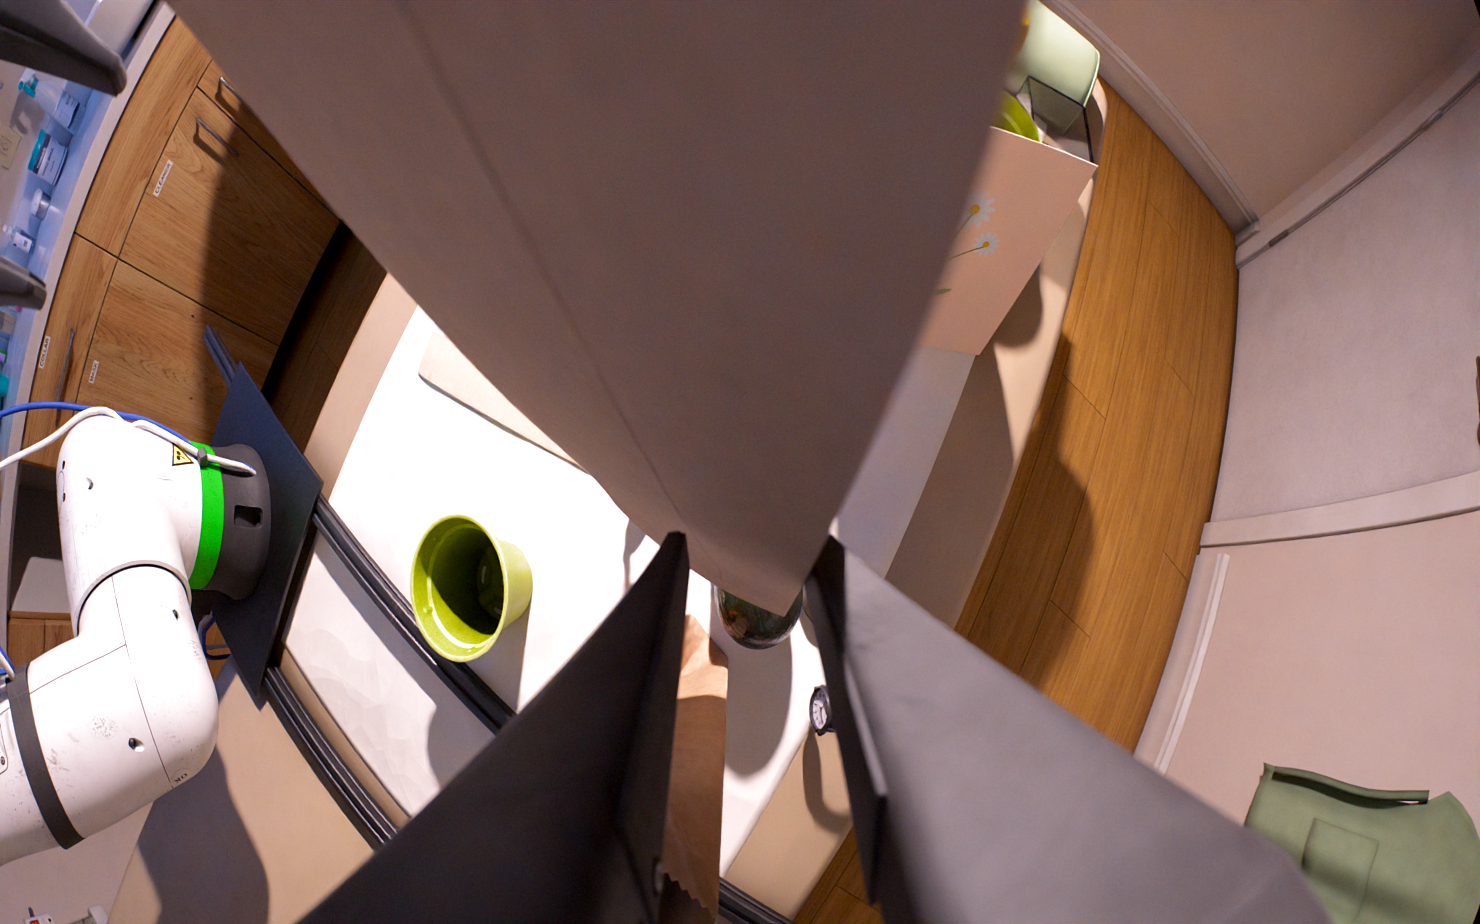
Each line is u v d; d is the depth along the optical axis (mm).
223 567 362
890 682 59
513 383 104
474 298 62
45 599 471
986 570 1043
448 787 51
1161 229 1119
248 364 1042
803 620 404
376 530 437
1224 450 998
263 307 1025
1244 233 1043
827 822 382
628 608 89
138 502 235
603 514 425
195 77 552
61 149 377
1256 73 674
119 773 147
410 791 402
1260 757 533
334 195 63
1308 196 687
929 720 51
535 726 61
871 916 955
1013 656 1012
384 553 434
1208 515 1001
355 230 75
